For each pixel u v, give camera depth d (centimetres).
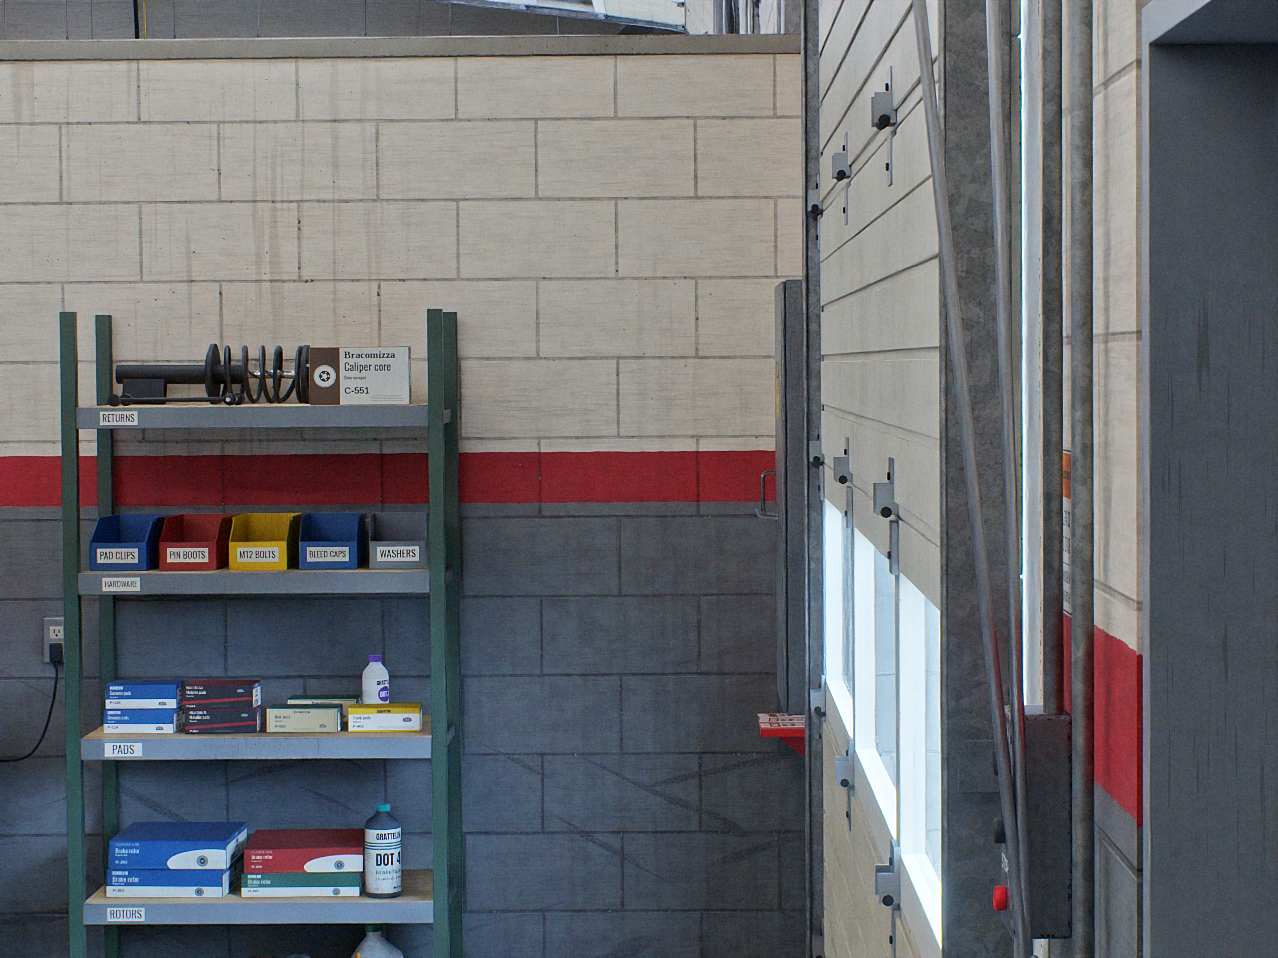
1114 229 225.5
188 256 732.2
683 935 736.6
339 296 732.0
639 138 729.3
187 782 737.2
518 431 732.5
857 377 466.5
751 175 729.2
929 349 332.7
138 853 698.7
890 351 397.7
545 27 2277.0
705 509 732.5
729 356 731.0
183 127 731.0
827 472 584.4
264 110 730.5
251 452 733.8
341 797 736.7
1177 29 198.9
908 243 355.7
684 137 729.1
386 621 734.8
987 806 274.3
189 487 734.4
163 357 733.2
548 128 729.6
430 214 730.8
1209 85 208.5
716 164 729.2
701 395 731.4
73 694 690.5
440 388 686.4
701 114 728.8
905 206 360.1
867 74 436.2
